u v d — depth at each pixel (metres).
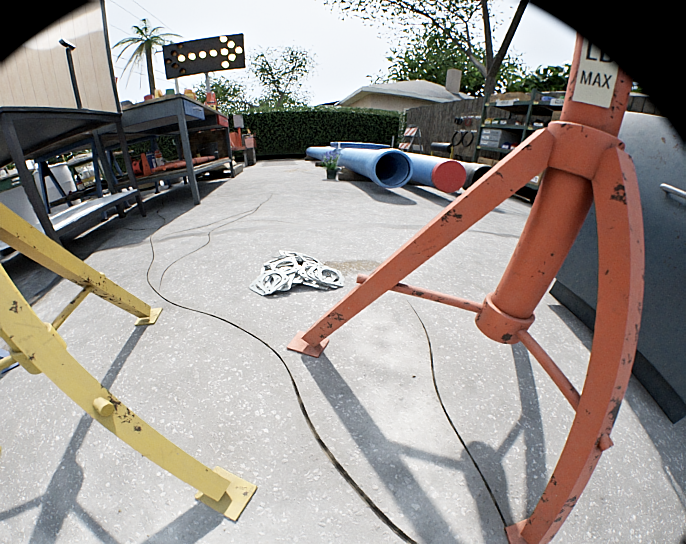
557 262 0.214
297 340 0.541
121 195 1.228
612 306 0.149
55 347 0.186
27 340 0.166
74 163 2.886
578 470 0.176
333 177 2.484
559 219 0.183
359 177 2.380
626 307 0.135
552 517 0.194
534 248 0.220
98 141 1.167
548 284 0.238
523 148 0.164
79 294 0.366
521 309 0.269
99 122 0.997
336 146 2.743
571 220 0.177
